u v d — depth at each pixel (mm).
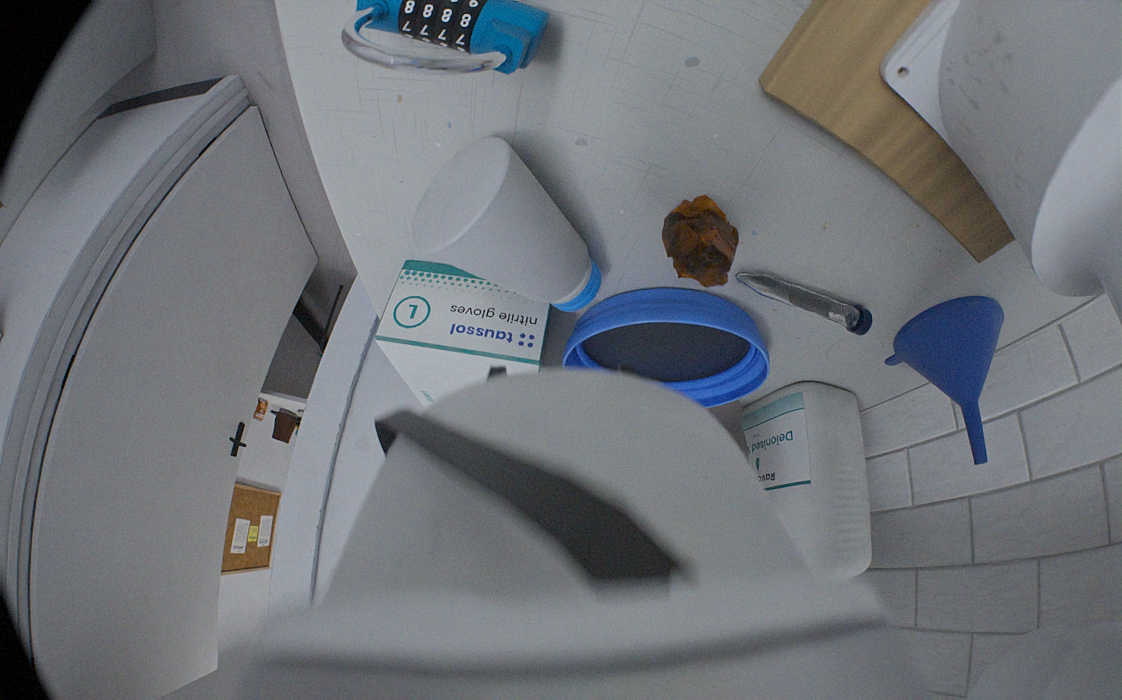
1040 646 55
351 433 424
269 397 1362
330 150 145
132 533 456
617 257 231
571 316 300
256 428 1577
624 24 100
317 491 373
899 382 359
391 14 73
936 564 289
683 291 250
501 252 148
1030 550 189
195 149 535
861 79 92
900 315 247
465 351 223
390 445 65
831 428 353
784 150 144
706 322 235
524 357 230
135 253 426
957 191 122
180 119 441
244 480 1463
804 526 320
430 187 150
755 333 259
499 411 51
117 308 403
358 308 473
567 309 225
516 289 183
